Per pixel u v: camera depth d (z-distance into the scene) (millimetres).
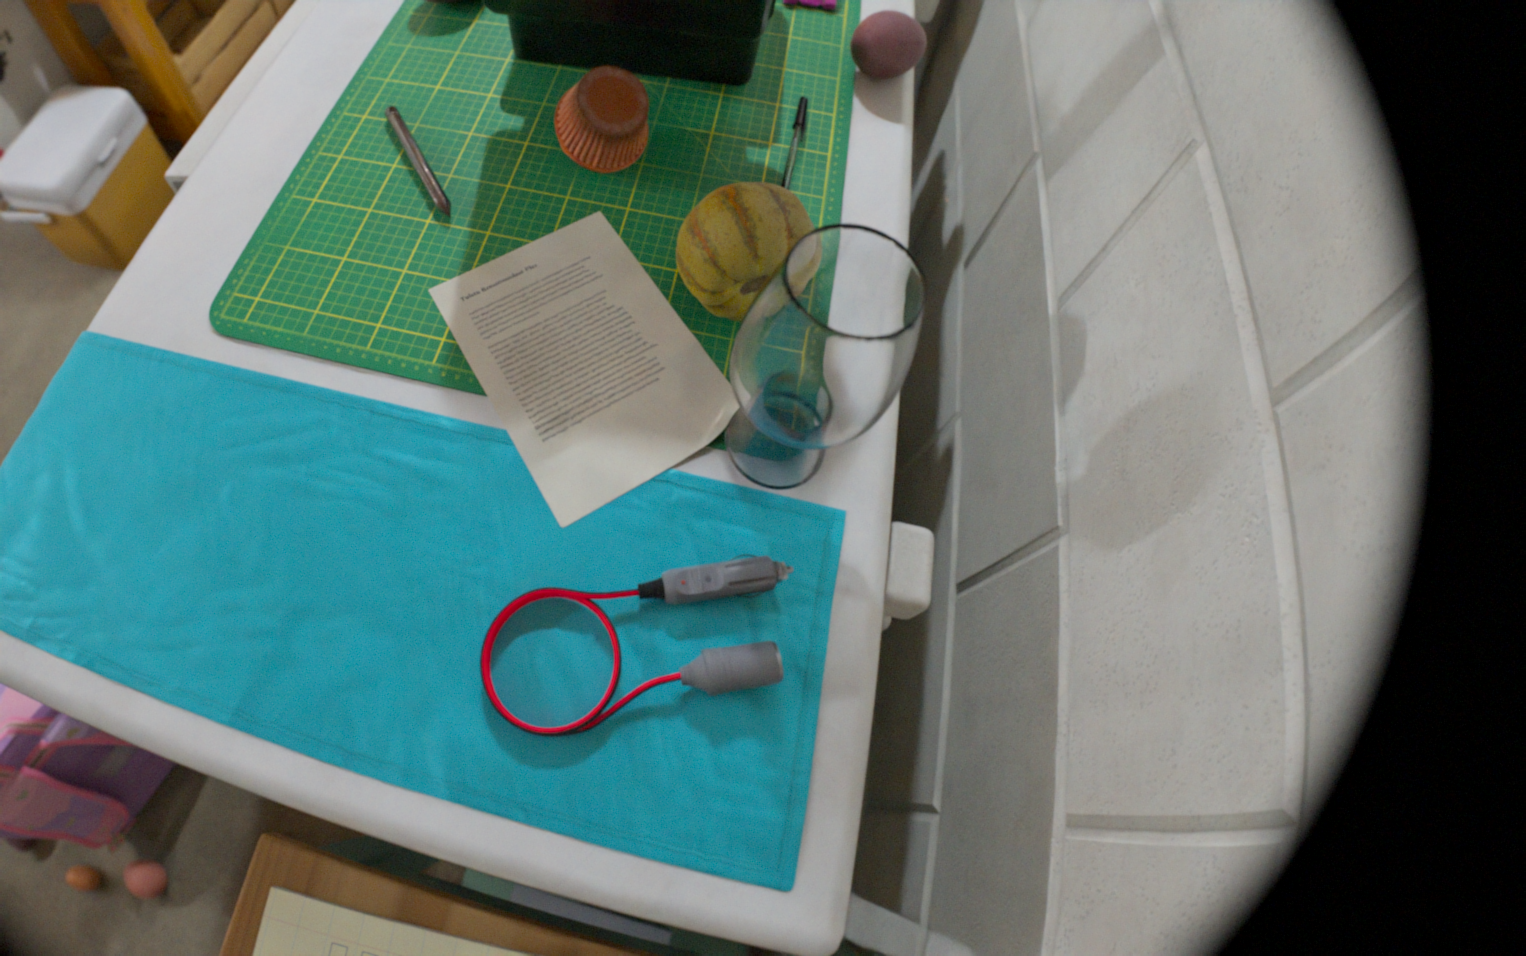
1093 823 382
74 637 409
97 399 487
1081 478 493
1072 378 537
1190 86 437
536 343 503
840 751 383
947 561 709
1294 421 301
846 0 692
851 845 363
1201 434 371
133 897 1030
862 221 558
